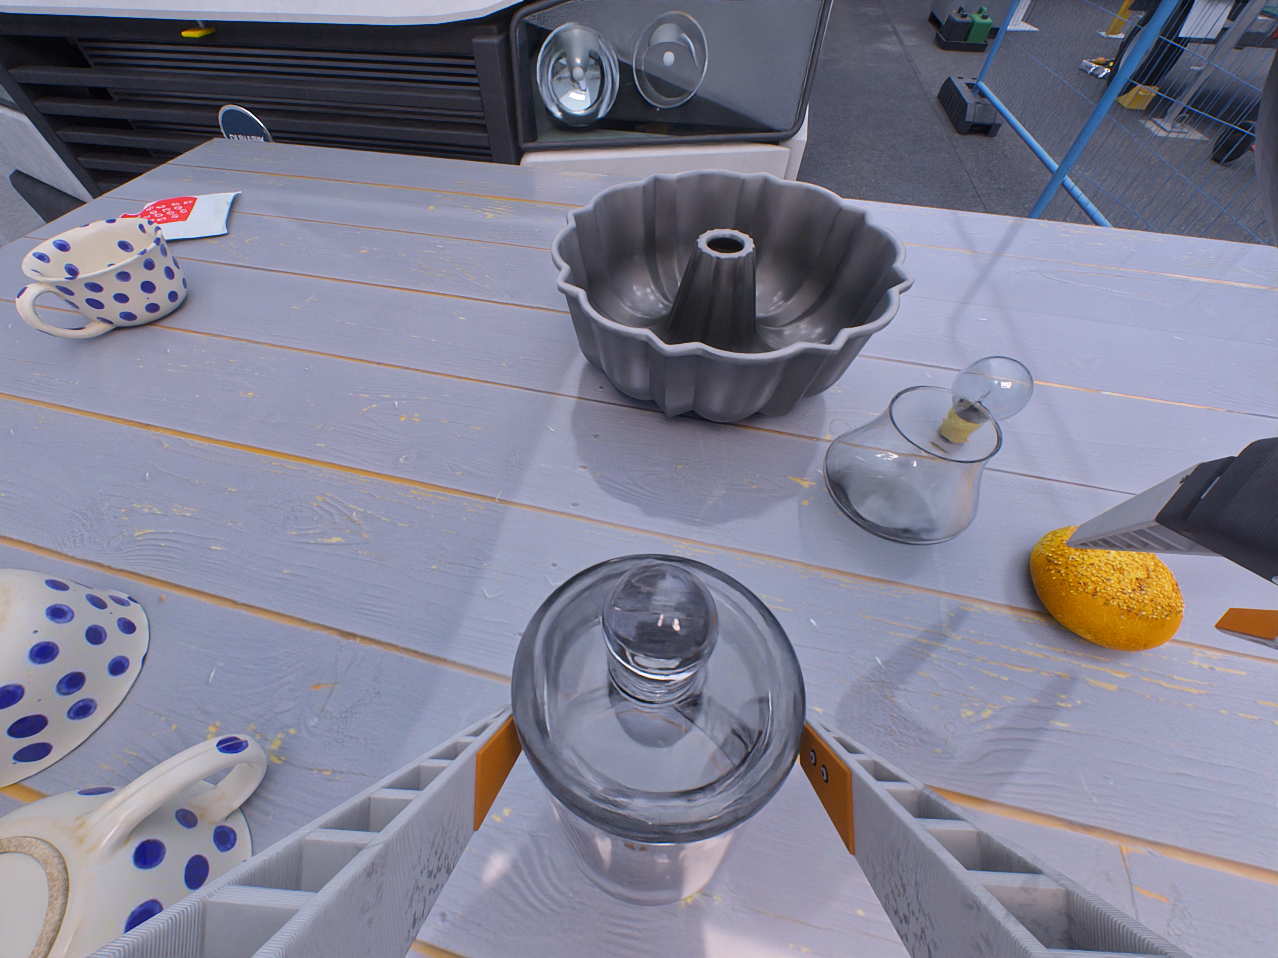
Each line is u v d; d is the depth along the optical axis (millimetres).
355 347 439
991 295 484
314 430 377
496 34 682
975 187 2514
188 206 583
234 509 333
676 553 311
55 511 333
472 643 277
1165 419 380
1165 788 232
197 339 448
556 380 411
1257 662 267
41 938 155
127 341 447
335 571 305
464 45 700
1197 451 360
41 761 236
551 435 373
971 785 234
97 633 253
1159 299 480
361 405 394
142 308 441
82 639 244
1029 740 245
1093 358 425
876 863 83
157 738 248
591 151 790
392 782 86
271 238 561
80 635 244
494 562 308
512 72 711
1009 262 522
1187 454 359
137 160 958
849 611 287
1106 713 253
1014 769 238
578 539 318
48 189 1133
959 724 250
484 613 288
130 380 414
